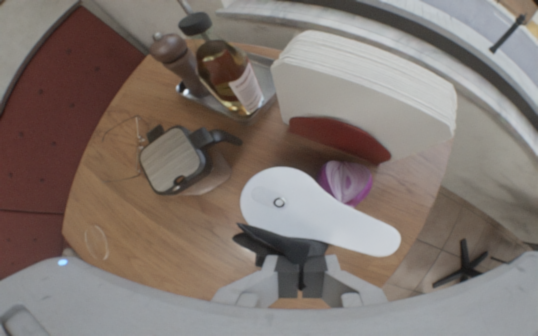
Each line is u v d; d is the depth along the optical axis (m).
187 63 0.234
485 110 0.278
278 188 0.164
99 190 0.349
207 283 0.285
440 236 0.846
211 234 0.297
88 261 0.334
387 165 0.271
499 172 0.415
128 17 0.474
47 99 0.432
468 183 0.660
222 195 0.303
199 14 0.122
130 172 0.338
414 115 0.123
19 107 0.322
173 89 0.351
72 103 0.554
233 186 0.302
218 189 0.305
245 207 0.168
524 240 0.578
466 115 0.348
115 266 0.318
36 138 0.457
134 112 0.360
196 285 0.288
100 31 0.452
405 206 0.257
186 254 0.298
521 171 0.302
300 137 0.297
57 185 0.633
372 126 0.178
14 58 0.194
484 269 0.704
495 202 0.597
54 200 0.632
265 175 0.169
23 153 0.414
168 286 0.295
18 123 0.346
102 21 0.423
